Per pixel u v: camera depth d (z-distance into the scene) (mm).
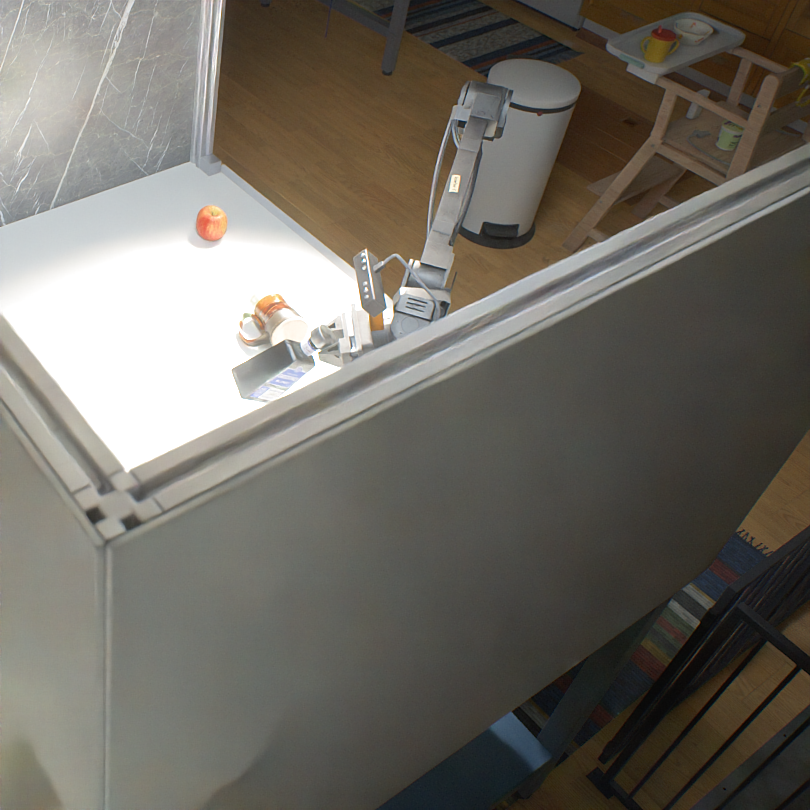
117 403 1915
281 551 697
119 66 2226
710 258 808
